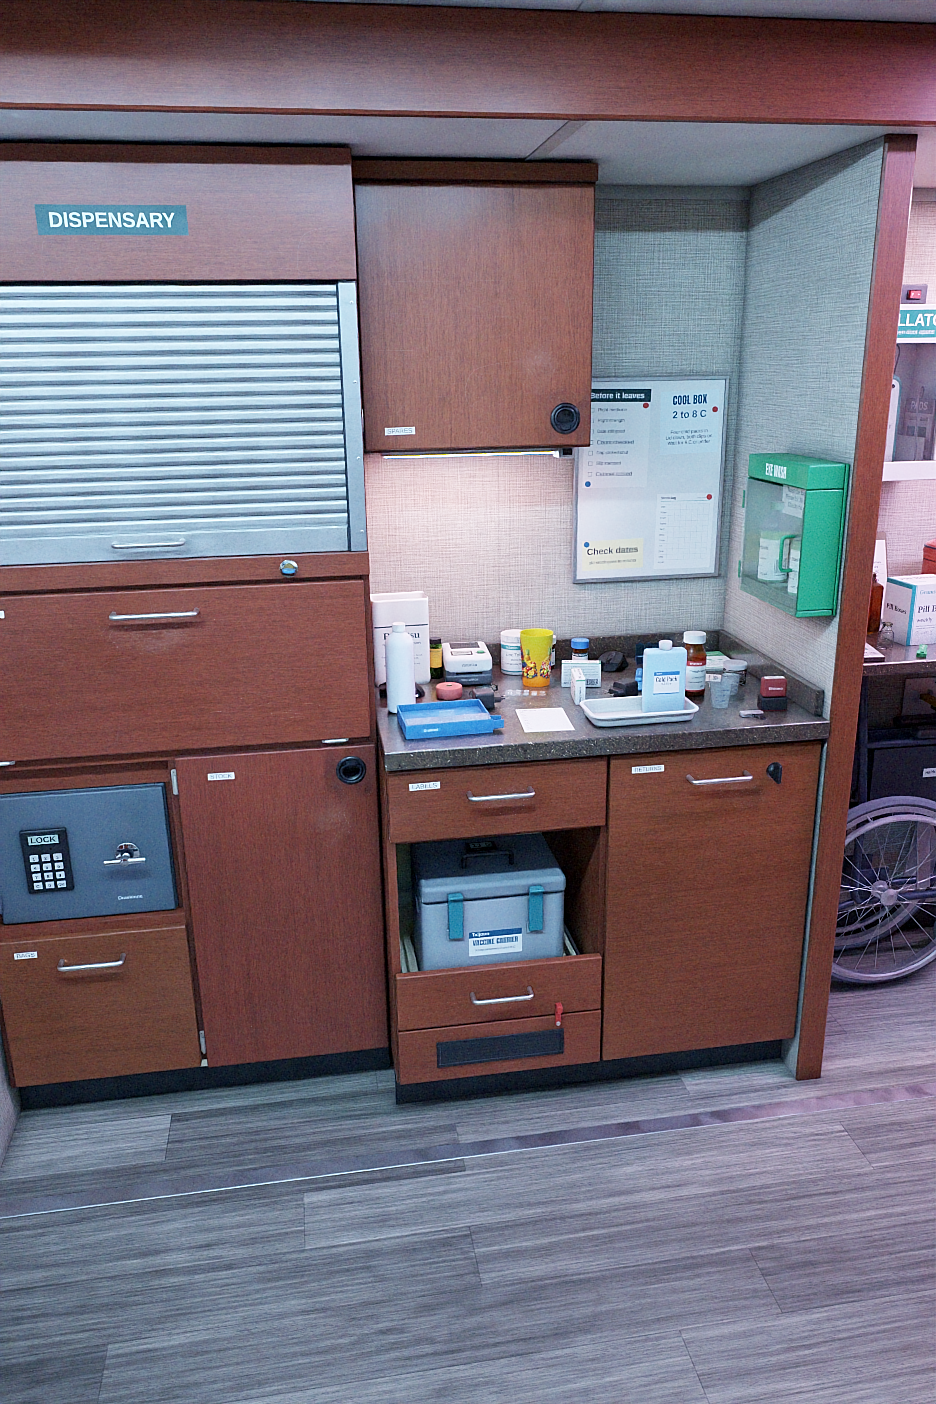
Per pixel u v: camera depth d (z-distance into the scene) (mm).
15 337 1938
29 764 2169
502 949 2365
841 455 2131
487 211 2087
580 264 2146
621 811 2244
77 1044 2355
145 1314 1925
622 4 1654
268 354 2019
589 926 2418
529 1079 2498
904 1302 1925
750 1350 1837
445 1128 2381
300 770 2247
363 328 2115
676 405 2577
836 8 1689
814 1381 1779
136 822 2258
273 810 2264
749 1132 2354
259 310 1994
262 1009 2404
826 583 2163
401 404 2171
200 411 2030
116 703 2140
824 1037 2494
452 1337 1870
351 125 1767
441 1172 2252
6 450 1993
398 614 2483
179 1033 2388
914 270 2585
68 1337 1882
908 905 3047
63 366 1966
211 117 1694
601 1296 1947
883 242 1956
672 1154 2292
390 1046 2670
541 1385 1780
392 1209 2155
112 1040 2366
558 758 2194
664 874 2307
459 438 2211
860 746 2718
